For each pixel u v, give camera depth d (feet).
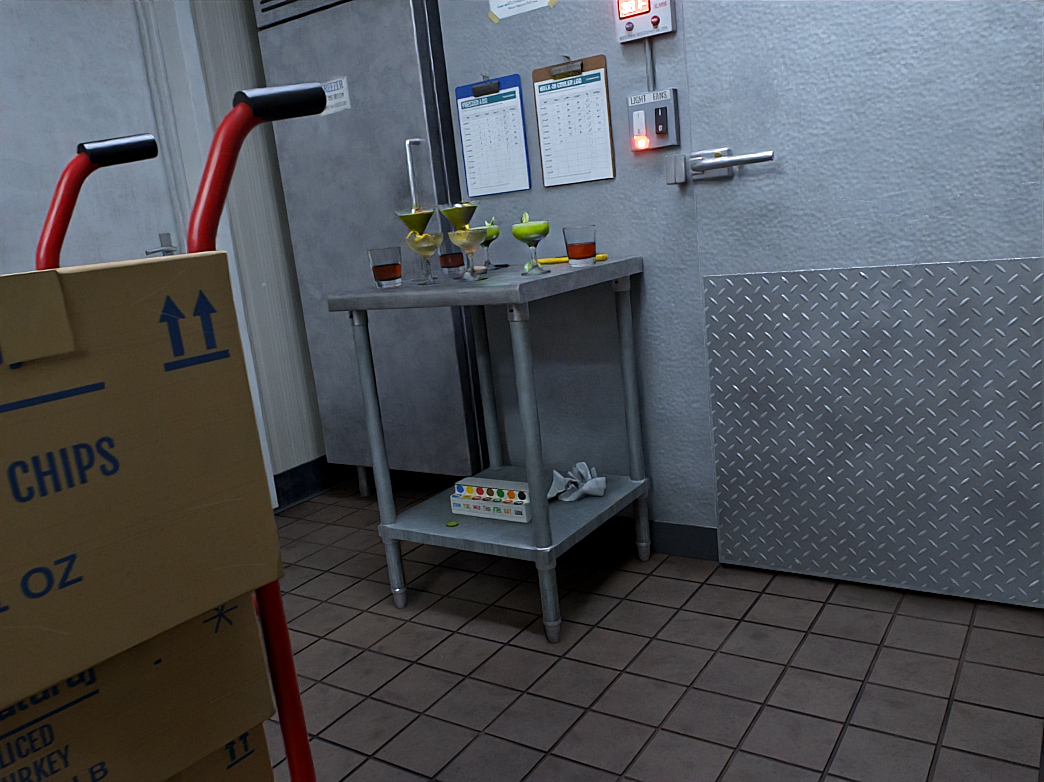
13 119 8.434
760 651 6.143
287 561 8.897
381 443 7.180
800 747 5.043
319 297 9.933
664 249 7.332
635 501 7.783
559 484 7.628
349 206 9.343
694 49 6.656
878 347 6.393
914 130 5.937
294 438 10.820
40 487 1.998
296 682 2.841
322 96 2.791
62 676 2.061
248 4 10.092
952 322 6.074
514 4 7.589
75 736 2.282
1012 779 4.588
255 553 2.464
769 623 6.520
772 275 6.712
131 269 2.145
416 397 9.439
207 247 2.516
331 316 9.894
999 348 5.946
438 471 9.510
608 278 6.928
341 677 6.432
